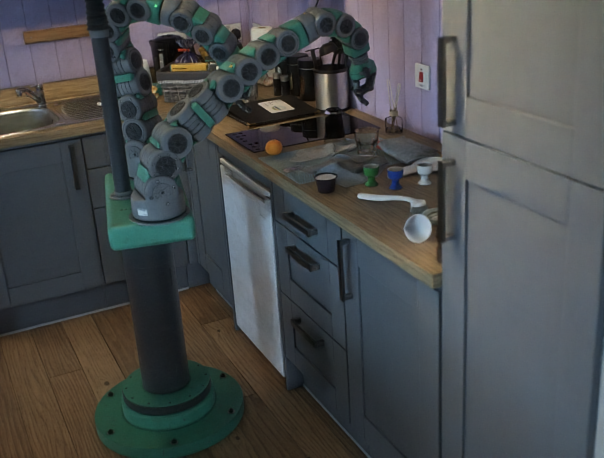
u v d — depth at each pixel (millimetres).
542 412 1751
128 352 3530
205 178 3584
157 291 2814
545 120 1538
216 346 3529
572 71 1455
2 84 3898
